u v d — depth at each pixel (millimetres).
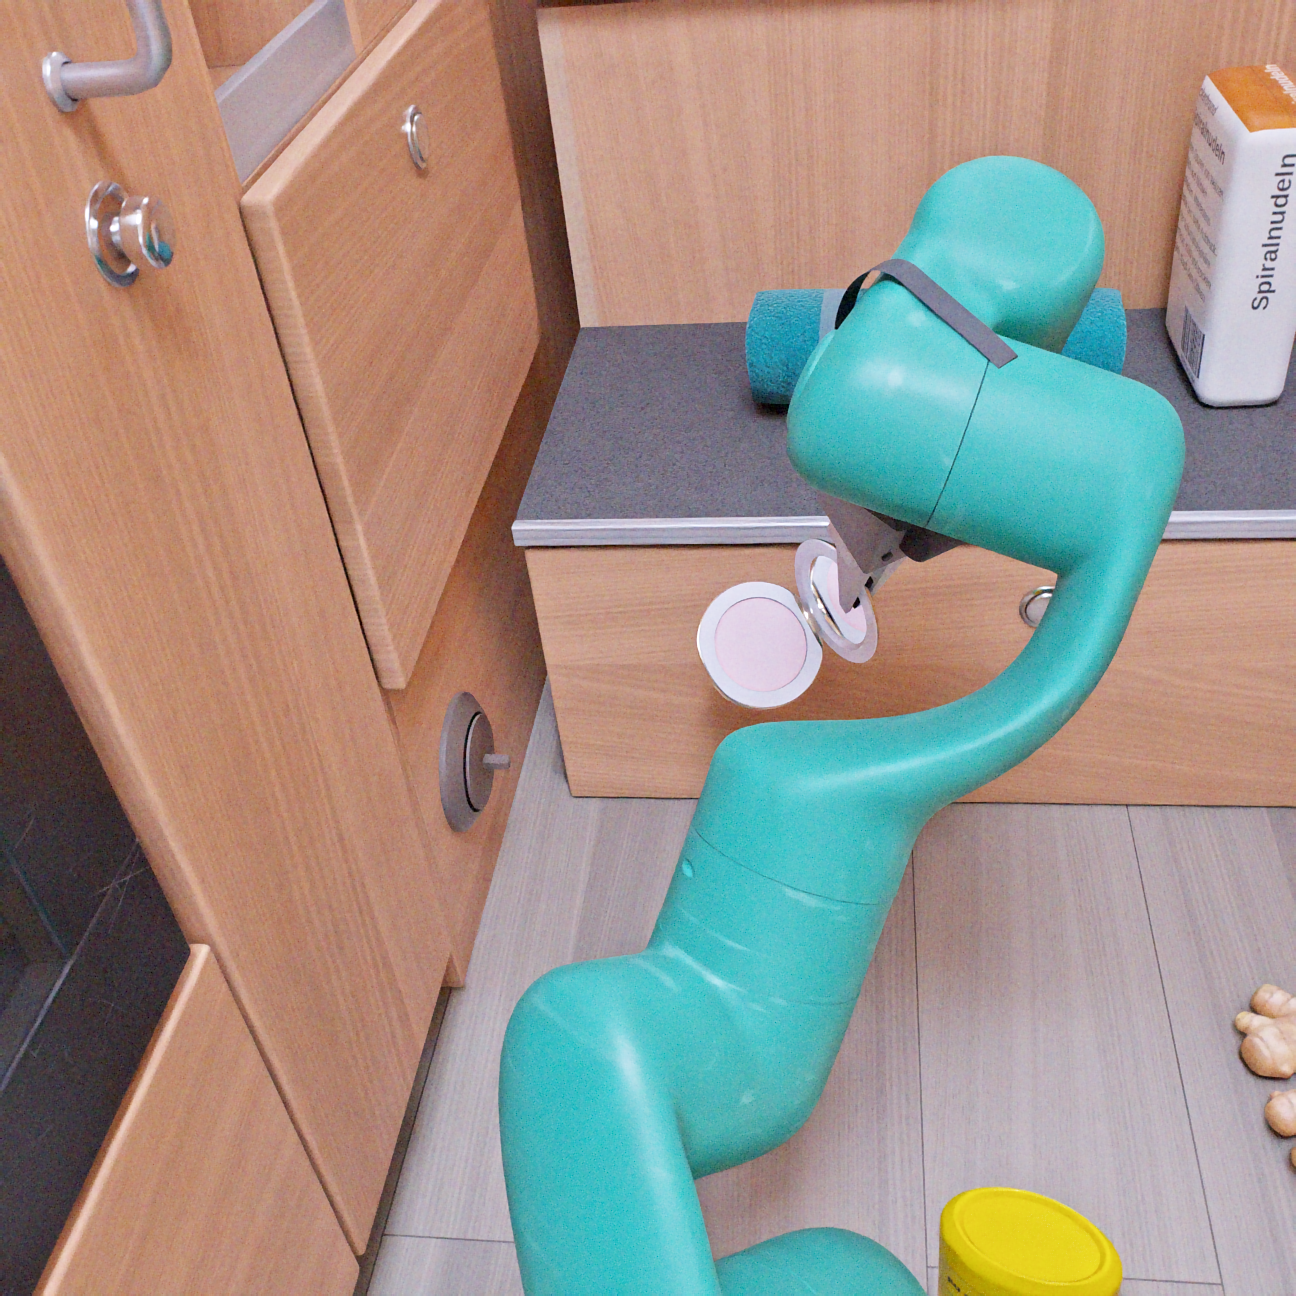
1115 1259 533
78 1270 445
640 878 977
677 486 907
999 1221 549
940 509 496
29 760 420
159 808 499
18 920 431
